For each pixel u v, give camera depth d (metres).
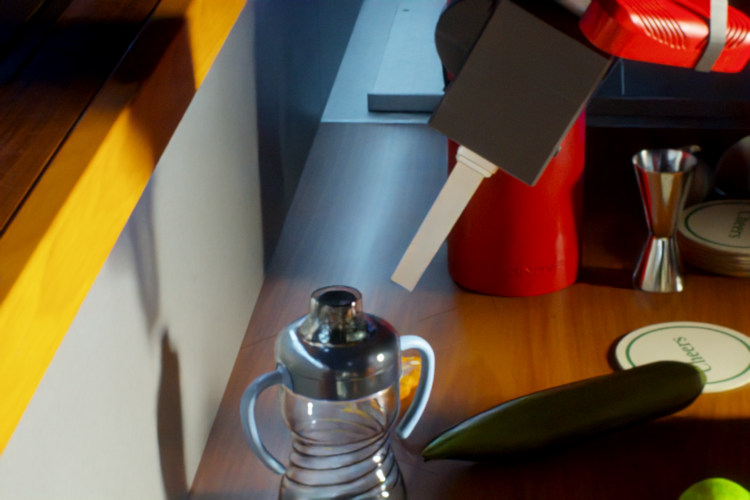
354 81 1.734
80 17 0.958
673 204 1.301
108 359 0.901
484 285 1.326
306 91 1.552
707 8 0.844
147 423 0.988
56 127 0.815
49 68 0.887
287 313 1.308
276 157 1.402
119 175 0.819
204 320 1.139
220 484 1.107
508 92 0.867
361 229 1.433
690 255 1.362
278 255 1.395
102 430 0.892
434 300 1.321
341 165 1.550
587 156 1.556
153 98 0.882
